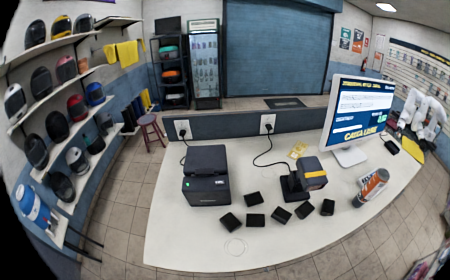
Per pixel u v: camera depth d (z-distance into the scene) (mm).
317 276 553
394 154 559
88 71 838
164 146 1881
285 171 569
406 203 829
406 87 2135
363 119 505
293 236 329
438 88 1137
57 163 490
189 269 224
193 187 372
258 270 688
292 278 588
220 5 2396
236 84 3279
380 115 527
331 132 489
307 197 434
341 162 574
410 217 631
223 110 2891
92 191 895
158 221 343
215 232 345
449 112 864
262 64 3144
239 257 277
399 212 784
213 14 2471
